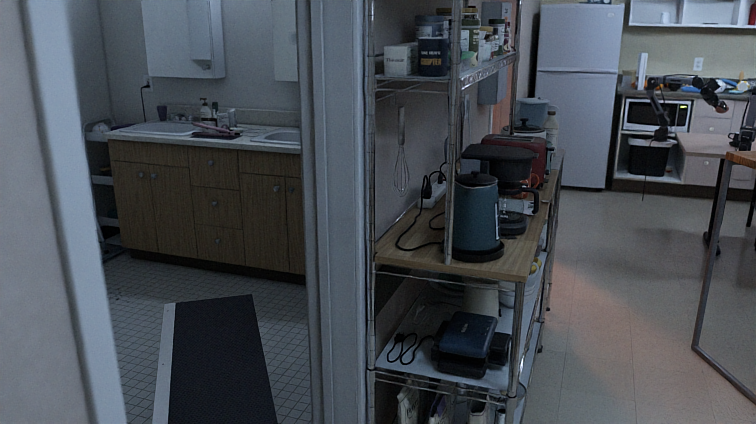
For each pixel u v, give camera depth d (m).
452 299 2.340
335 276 1.780
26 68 0.678
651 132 5.304
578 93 5.318
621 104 5.409
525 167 1.861
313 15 1.558
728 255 4.115
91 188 4.229
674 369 2.805
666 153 5.389
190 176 3.643
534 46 5.713
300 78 1.634
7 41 0.652
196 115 3.953
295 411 2.523
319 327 1.853
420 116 2.239
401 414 1.951
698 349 2.920
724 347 2.984
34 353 0.728
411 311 2.247
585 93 5.301
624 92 5.233
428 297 2.356
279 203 3.489
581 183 5.540
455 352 1.817
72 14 3.941
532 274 2.559
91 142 4.215
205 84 4.040
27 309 0.713
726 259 4.049
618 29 5.082
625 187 5.585
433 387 2.304
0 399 0.689
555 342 3.044
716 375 2.754
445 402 2.018
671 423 2.434
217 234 3.702
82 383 0.807
